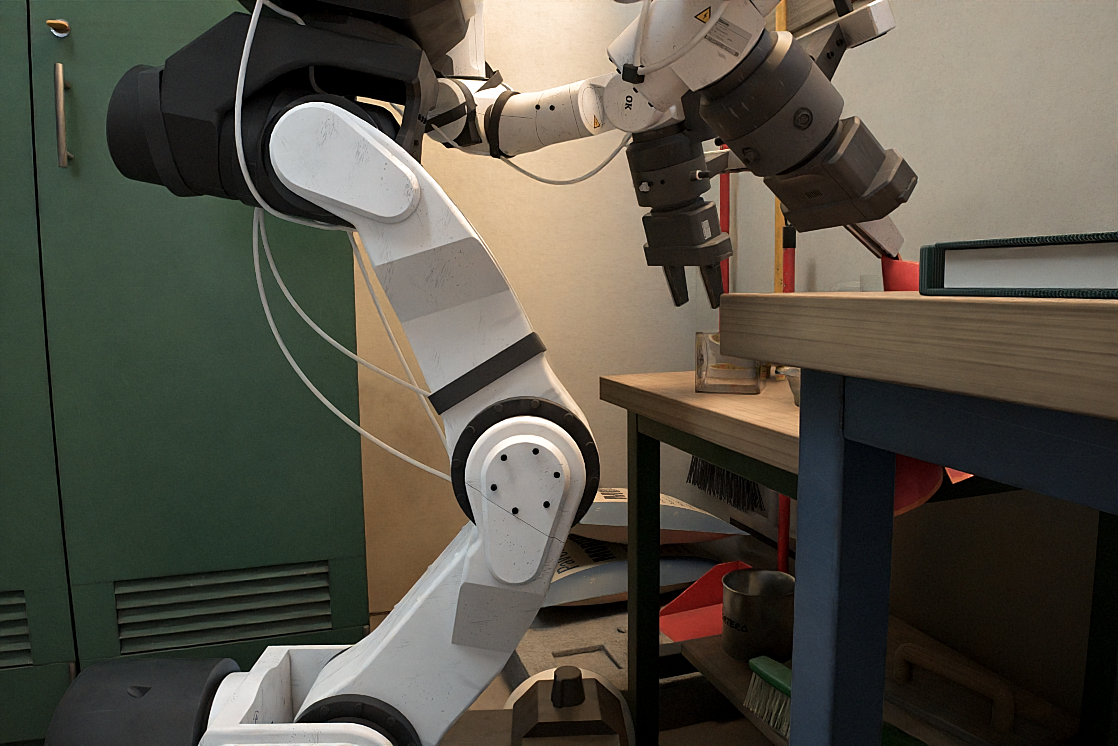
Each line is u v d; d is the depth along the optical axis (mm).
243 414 1167
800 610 430
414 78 690
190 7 1089
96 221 1078
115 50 1064
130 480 1125
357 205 677
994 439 299
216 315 1142
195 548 1163
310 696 788
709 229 896
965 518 1150
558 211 1819
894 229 646
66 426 1091
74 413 1093
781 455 707
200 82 681
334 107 672
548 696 1015
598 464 732
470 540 756
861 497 399
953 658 1083
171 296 1119
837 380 392
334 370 1203
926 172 1194
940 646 1121
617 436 1922
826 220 628
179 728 744
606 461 1919
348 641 1250
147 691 771
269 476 1187
